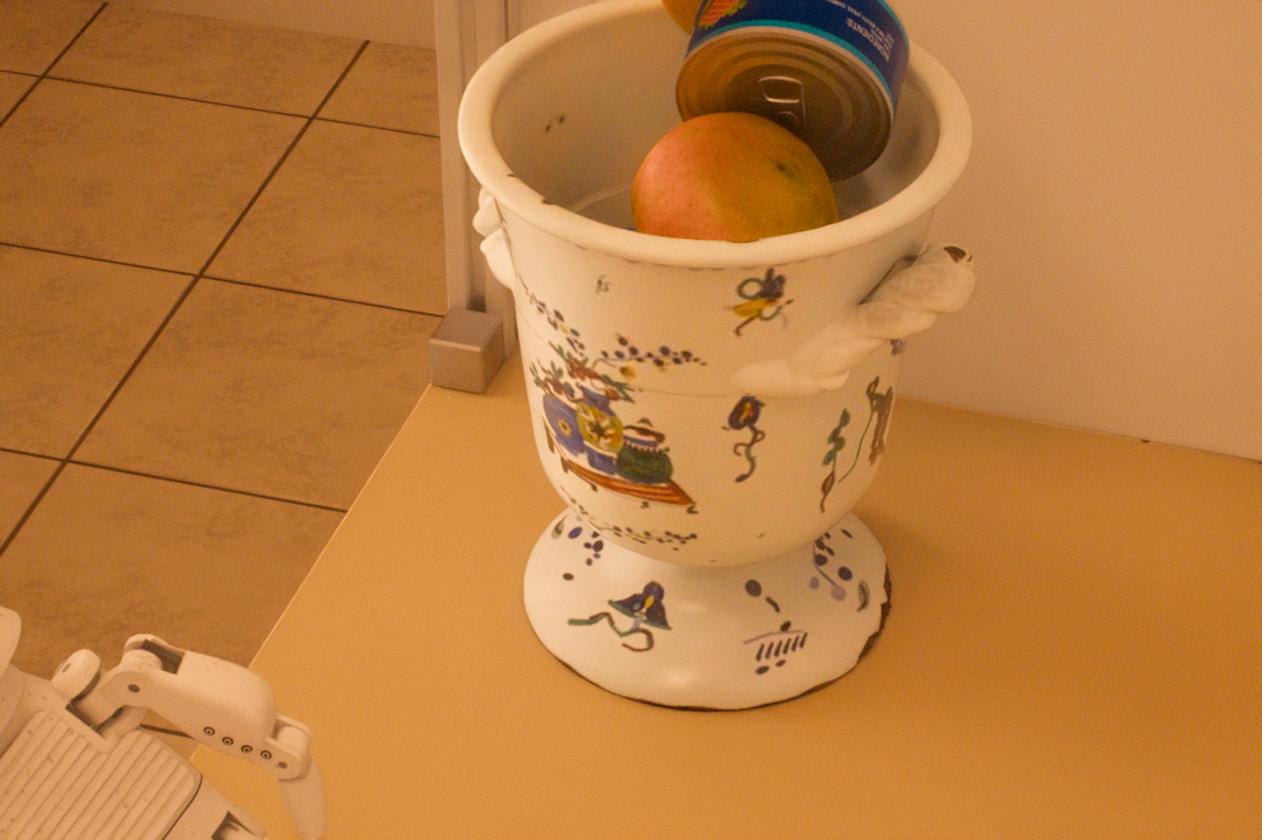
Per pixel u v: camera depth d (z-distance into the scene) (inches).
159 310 116.10
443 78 55.85
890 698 51.50
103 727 38.77
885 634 52.79
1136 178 54.01
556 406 49.12
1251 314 54.86
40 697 38.02
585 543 53.33
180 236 120.11
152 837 38.56
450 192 57.25
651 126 51.63
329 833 49.01
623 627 51.74
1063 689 51.67
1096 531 55.00
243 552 104.73
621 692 51.43
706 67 47.58
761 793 49.71
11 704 37.40
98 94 128.57
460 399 58.17
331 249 119.36
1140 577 53.98
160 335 114.82
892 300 46.59
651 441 48.16
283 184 123.04
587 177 51.39
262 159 124.55
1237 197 53.61
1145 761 50.28
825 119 47.88
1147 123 53.33
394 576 54.05
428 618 53.16
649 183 46.72
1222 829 49.03
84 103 128.00
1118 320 55.79
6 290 117.18
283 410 111.10
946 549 54.61
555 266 46.78
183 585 103.36
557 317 47.66
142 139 125.76
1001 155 54.58
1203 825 49.11
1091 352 56.36
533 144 50.02
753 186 46.23
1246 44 51.90
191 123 126.74
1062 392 57.05
